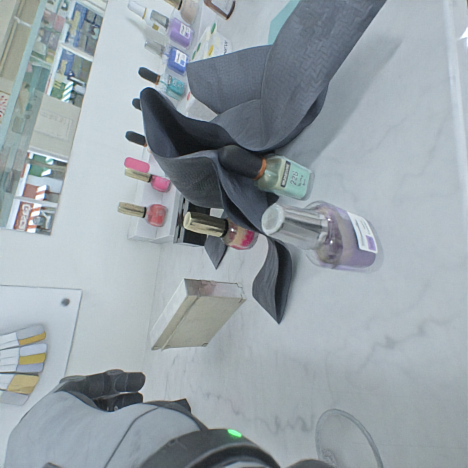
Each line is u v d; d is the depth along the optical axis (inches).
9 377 13.66
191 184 9.14
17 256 15.50
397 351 5.55
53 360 15.29
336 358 6.65
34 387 14.13
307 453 6.80
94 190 18.28
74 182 17.64
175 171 7.84
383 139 6.75
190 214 9.10
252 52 9.57
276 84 6.98
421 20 6.52
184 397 12.70
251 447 3.23
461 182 5.21
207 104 10.58
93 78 19.13
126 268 18.86
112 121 19.54
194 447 3.01
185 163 7.29
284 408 7.68
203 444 3.04
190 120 7.64
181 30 18.96
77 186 17.72
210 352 11.56
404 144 6.28
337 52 6.01
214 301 9.57
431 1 6.41
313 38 6.13
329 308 7.09
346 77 8.17
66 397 4.99
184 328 10.25
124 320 18.38
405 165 6.16
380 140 6.81
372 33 7.68
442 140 5.62
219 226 9.61
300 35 6.28
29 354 14.02
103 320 17.64
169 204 16.74
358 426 5.58
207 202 10.80
